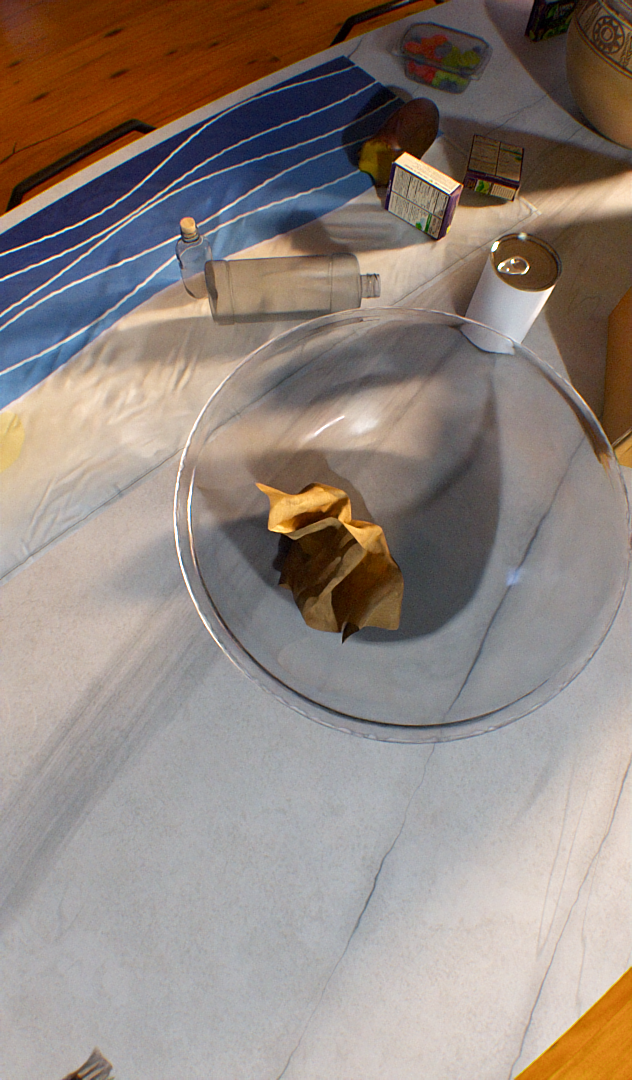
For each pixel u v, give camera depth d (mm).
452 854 518
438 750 544
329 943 494
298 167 744
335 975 486
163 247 700
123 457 619
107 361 652
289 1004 478
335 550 533
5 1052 453
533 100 804
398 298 686
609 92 665
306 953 491
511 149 731
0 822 514
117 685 553
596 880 512
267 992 480
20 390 640
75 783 527
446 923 500
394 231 716
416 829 523
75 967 480
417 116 703
